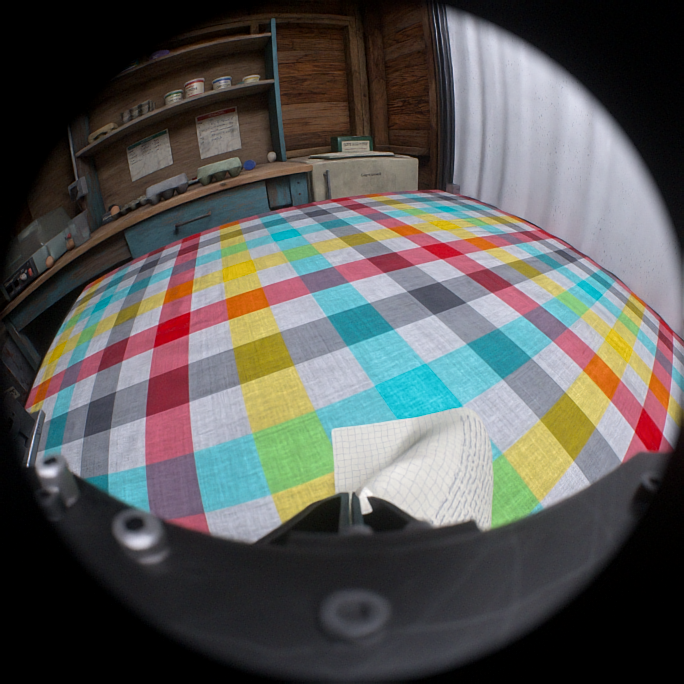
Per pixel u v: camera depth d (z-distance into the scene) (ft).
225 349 0.905
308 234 1.686
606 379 0.652
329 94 3.404
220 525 0.464
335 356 0.853
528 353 0.800
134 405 0.716
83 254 1.780
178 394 0.756
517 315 0.958
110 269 3.657
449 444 0.419
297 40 2.332
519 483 0.487
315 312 1.031
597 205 1.213
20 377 1.598
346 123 3.928
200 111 2.575
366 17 1.945
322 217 1.966
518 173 1.852
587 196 1.262
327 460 0.598
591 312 0.955
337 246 1.498
